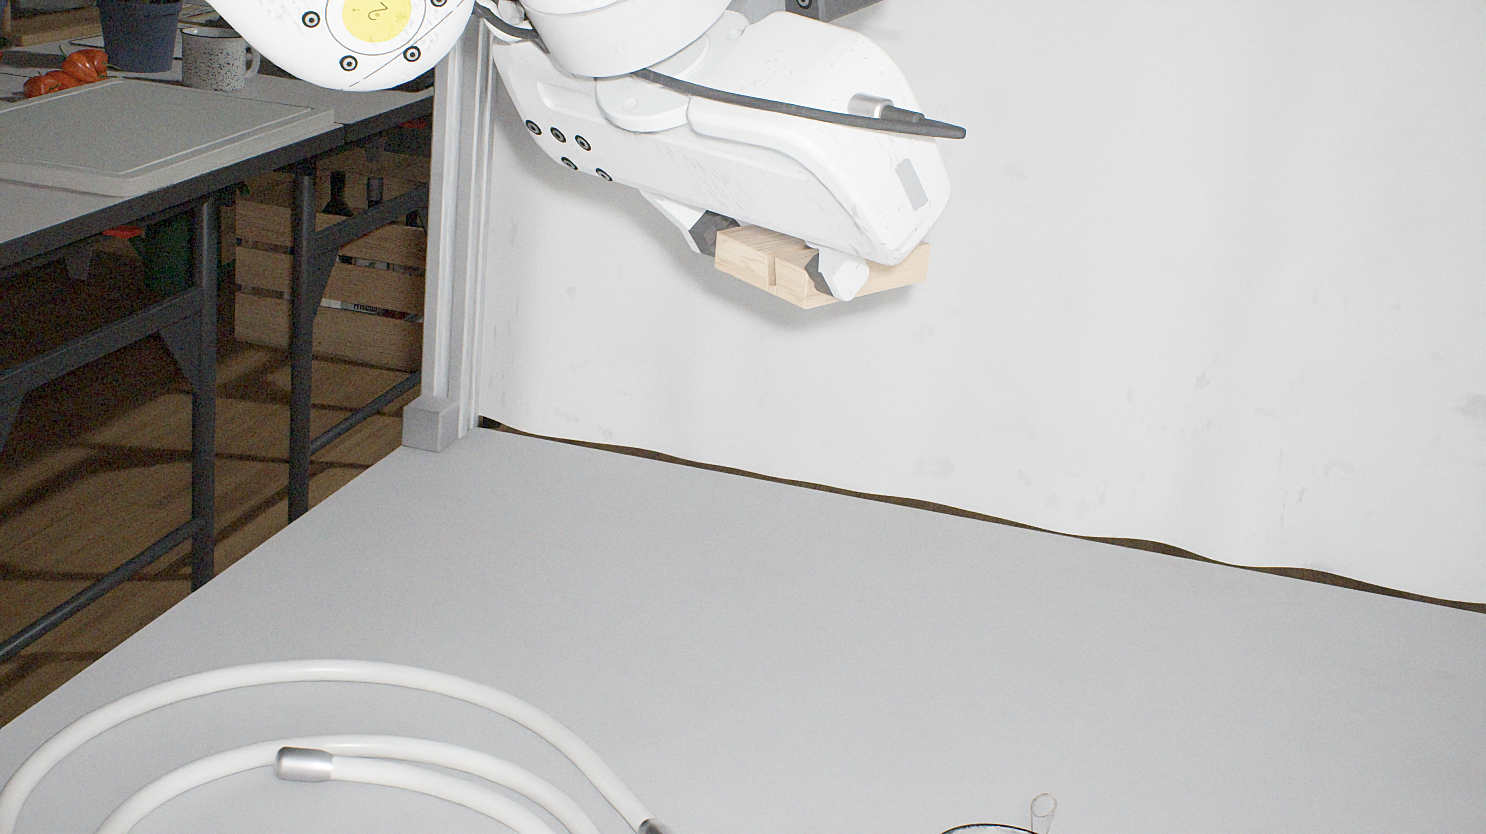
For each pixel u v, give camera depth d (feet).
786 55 2.243
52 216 6.595
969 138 3.818
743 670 3.226
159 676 3.016
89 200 6.847
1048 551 3.851
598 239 4.058
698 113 2.242
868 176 2.203
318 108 8.470
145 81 8.683
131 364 12.710
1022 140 3.785
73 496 10.554
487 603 3.378
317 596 3.341
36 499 10.468
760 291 4.004
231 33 9.085
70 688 2.953
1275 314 3.727
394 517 3.702
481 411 4.292
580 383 4.161
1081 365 3.853
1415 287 3.677
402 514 3.720
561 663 3.187
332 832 2.643
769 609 3.466
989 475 3.987
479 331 4.131
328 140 8.371
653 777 2.865
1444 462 3.736
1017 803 2.893
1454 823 2.961
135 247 14.442
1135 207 3.747
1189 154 3.719
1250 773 3.052
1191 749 3.110
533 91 2.554
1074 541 3.915
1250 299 3.744
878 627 3.437
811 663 3.275
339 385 12.704
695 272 4.036
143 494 10.672
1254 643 3.524
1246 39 3.641
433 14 1.927
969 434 3.981
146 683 2.990
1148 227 3.759
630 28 2.193
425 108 9.321
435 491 3.846
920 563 3.732
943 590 3.619
